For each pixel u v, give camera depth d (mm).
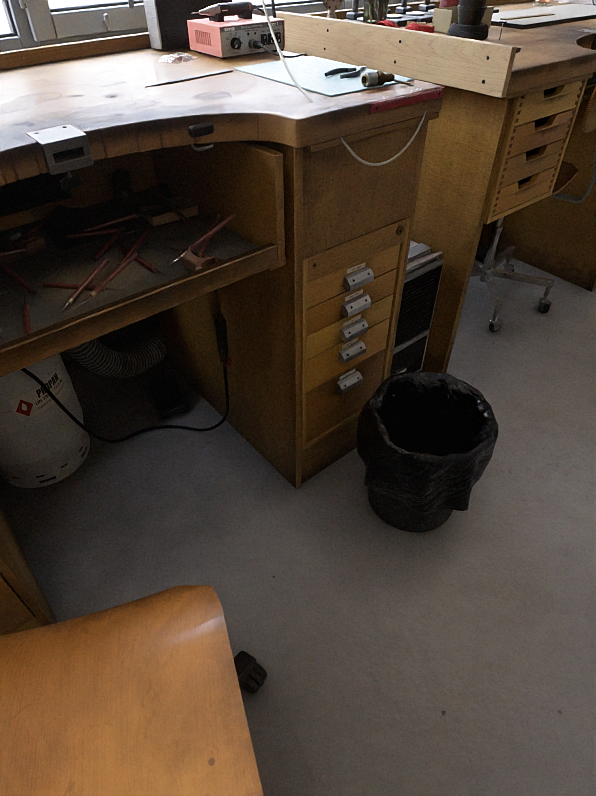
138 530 1393
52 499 1470
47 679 642
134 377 1860
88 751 584
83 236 1029
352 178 972
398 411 1361
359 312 1221
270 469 1544
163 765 568
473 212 1362
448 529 1387
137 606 742
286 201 929
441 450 1417
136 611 726
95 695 627
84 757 579
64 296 874
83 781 562
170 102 889
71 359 1927
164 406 1699
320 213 968
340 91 922
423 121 982
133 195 1137
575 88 1299
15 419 1308
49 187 1104
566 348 1962
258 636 1184
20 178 744
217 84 986
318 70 1059
